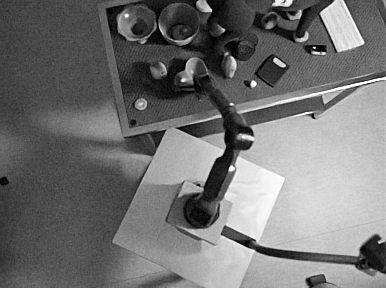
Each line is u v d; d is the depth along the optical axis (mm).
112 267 2081
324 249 2084
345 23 1402
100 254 2094
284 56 1390
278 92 1365
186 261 1378
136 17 1315
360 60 1383
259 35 1406
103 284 2065
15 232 2122
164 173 1438
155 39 1409
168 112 1356
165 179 1434
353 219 2111
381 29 1404
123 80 1381
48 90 2273
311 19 1209
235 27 1134
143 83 1378
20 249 2105
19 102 2262
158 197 1422
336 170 2163
